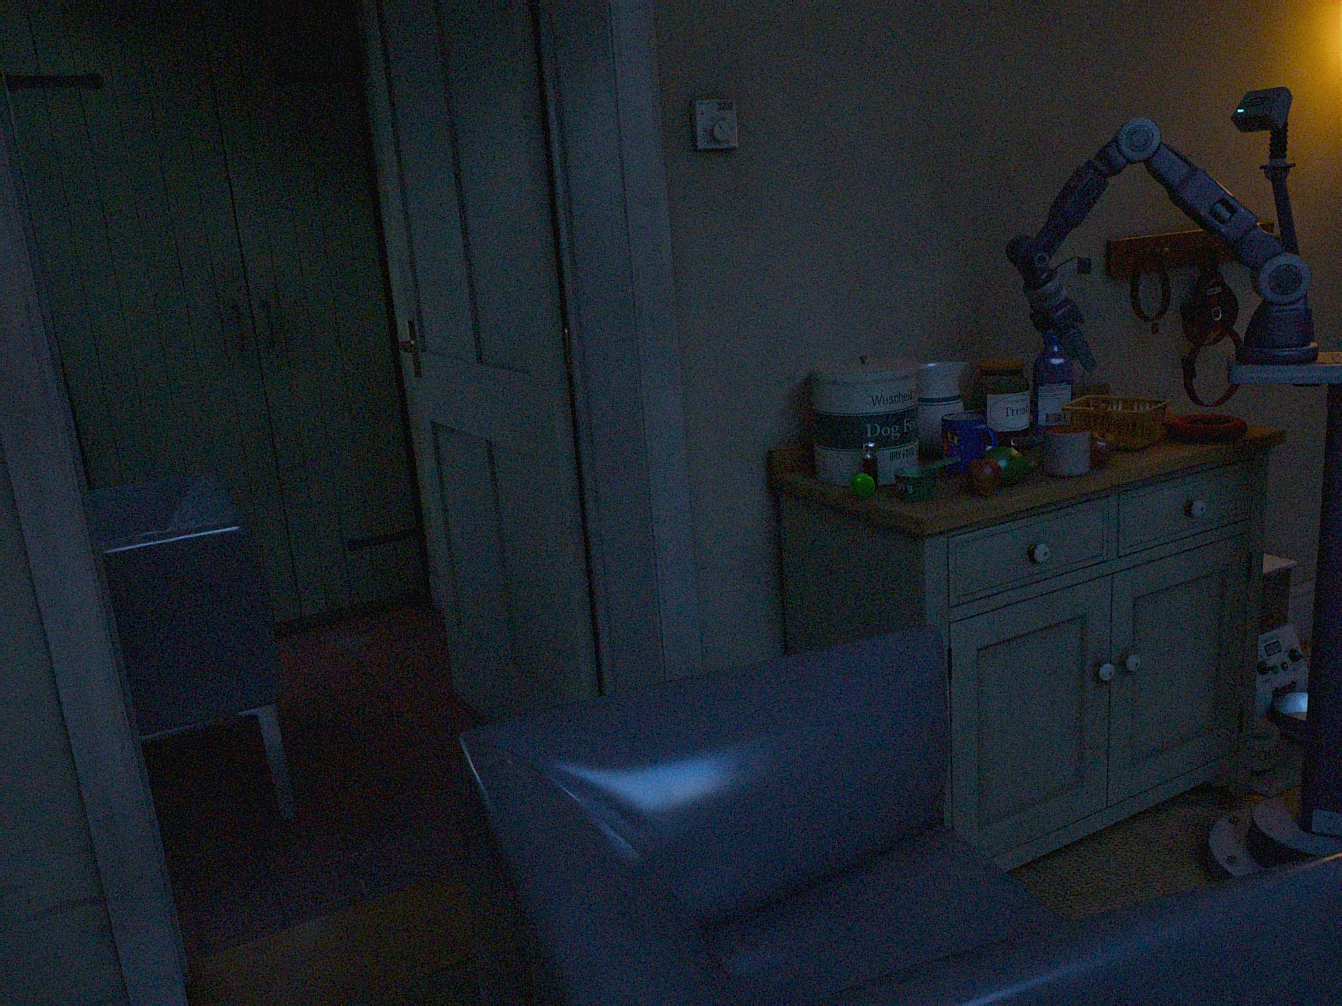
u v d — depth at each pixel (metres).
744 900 1.380
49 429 1.610
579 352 2.245
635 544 2.201
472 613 3.079
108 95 3.363
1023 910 1.352
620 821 1.332
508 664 2.864
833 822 1.425
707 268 2.091
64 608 1.658
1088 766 2.184
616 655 2.389
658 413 2.083
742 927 1.362
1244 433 2.252
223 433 3.693
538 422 2.402
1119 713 2.200
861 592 2.055
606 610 2.383
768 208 2.131
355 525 3.959
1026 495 1.937
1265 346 1.926
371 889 2.369
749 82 2.063
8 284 1.553
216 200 3.556
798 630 2.268
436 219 2.735
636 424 2.099
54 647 1.657
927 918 1.318
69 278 3.401
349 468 3.912
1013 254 2.036
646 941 0.983
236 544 2.487
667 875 1.333
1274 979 0.960
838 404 2.053
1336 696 2.024
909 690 1.526
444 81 2.497
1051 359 2.300
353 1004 2.016
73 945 1.767
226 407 3.682
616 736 1.375
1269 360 1.916
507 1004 1.178
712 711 1.419
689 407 2.127
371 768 2.905
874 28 2.171
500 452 2.666
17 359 1.574
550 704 2.663
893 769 1.490
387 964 2.112
